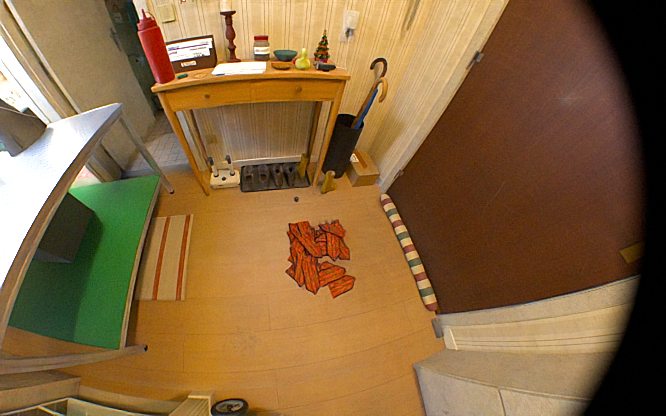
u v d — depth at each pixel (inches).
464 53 20.46
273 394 25.00
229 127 45.69
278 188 51.69
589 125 7.16
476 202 23.88
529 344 12.71
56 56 25.35
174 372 26.09
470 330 23.02
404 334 30.16
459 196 27.32
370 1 23.69
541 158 13.18
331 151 48.47
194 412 17.81
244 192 51.88
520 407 7.39
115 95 48.11
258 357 28.88
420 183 37.30
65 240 27.52
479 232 23.41
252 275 38.42
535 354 11.26
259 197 50.90
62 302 23.63
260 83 27.18
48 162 18.32
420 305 33.36
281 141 51.86
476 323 21.85
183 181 54.27
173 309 33.21
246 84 27.03
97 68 38.59
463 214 26.63
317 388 25.52
